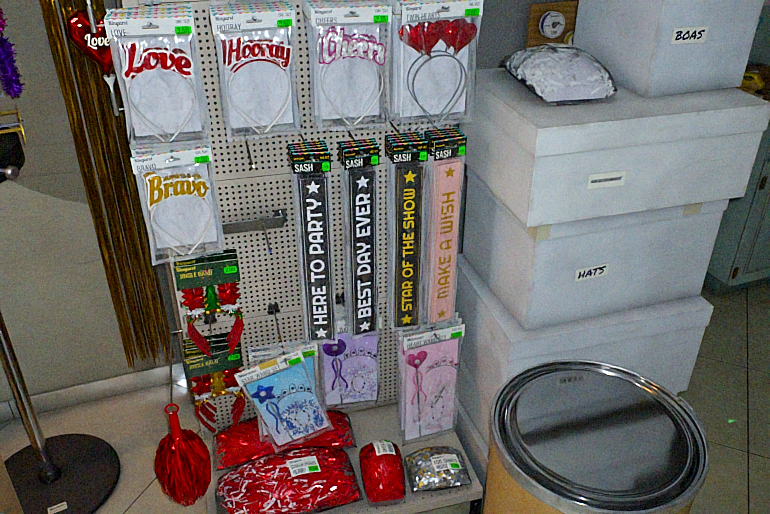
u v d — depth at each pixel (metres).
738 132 1.453
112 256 2.117
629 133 1.377
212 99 1.521
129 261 2.206
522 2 2.398
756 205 2.659
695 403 2.390
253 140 1.592
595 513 1.221
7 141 1.615
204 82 1.527
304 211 1.470
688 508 1.307
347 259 1.611
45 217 2.043
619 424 1.399
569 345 1.643
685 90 1.498
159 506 2.017
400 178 1.488
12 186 1.968
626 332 1.672
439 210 1.549
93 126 1.923
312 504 1.742
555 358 1.657
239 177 1.628
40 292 2.149
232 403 1.960
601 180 1.420
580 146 1.360
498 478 1.392
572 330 1.623
